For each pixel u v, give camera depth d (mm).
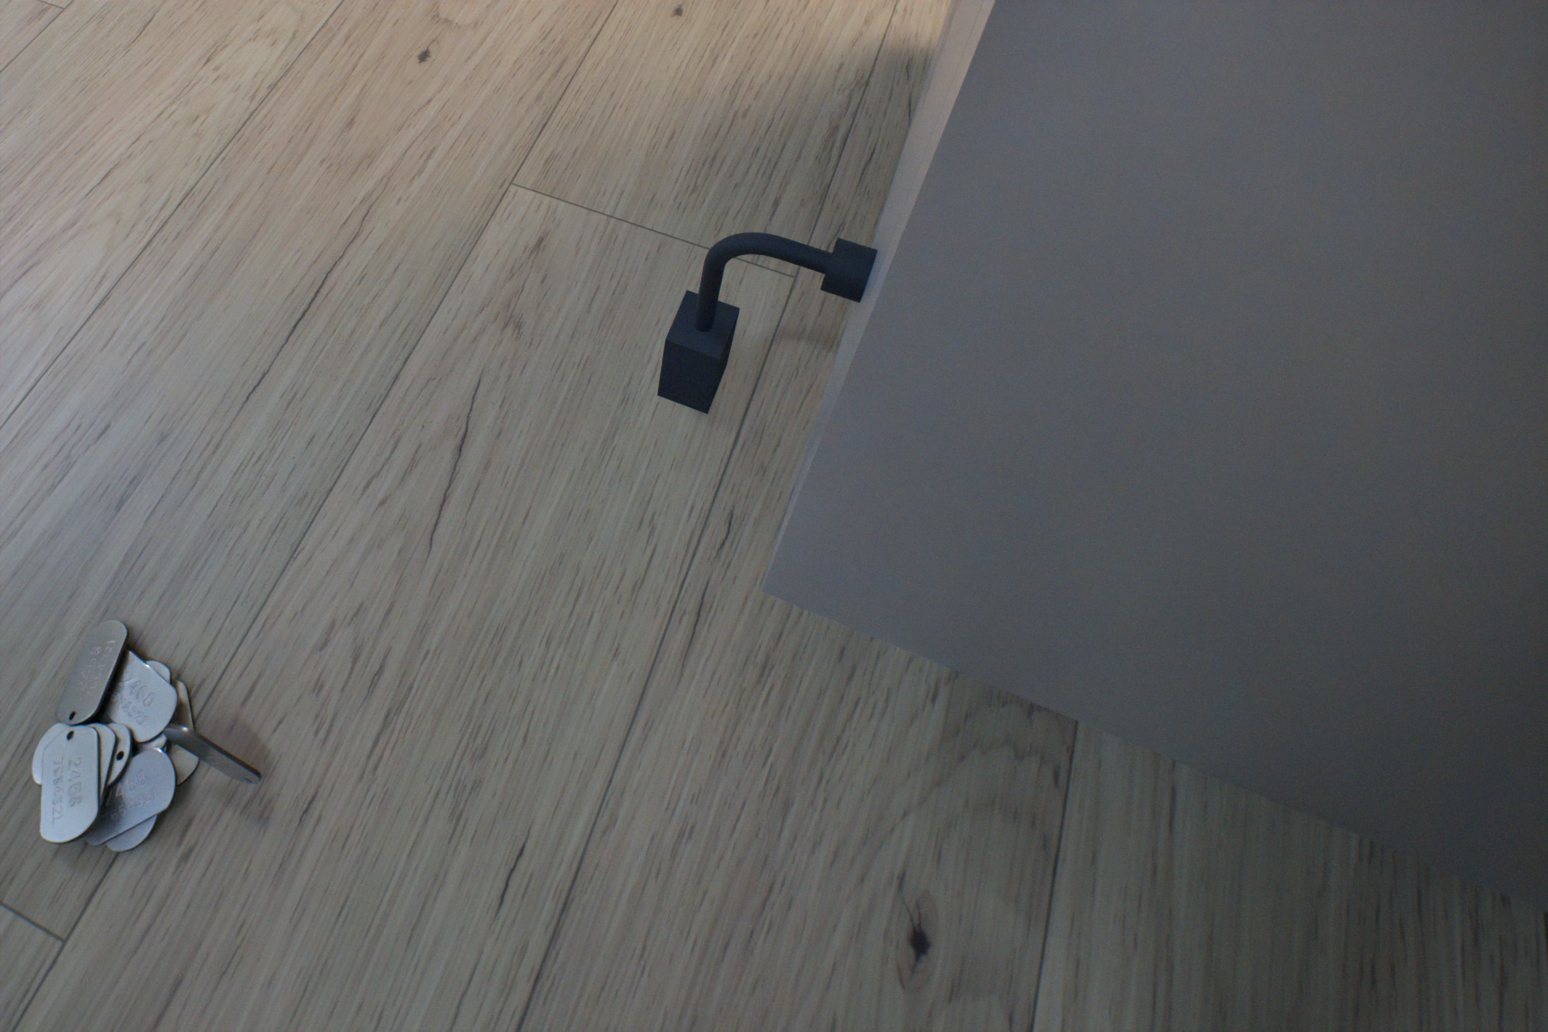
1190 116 223
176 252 719
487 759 533
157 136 781
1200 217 239
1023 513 348
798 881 499
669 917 492
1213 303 255
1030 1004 470
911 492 365
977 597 398
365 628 572
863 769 526
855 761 528
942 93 328
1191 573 334
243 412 648
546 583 583
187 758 534
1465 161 206
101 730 533
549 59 817
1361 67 201
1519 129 198
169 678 550
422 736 540
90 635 570
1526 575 277
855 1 847
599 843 510
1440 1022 462
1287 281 242
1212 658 363
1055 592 374
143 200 746
